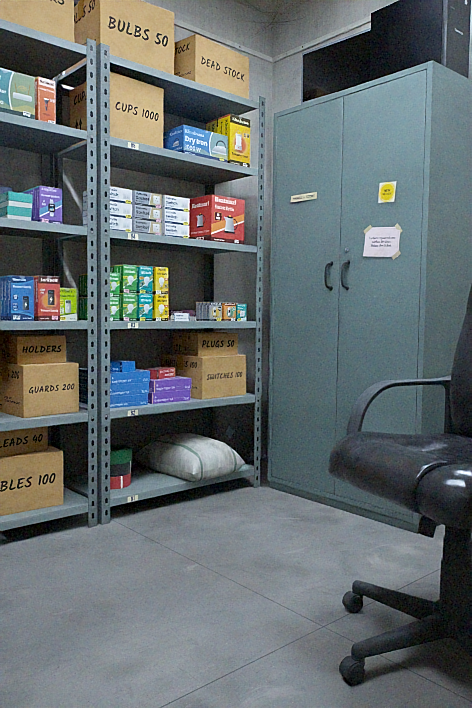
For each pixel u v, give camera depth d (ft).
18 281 7.516
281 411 9.915
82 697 4.602
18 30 7.230
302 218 9.433
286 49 11.576
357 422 5.760
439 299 8.127
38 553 7.331
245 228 11.647
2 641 5.368
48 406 7.891
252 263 11.817
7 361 8.093
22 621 5.719
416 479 4.441
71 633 5.516
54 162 9.031
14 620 5.735
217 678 4.861
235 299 11.583
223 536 7.962
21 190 8.791
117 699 4.583
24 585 6.470
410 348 8.090
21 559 7.147
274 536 7.984
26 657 5.125
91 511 8.221
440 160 7.952
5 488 7.659
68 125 9.202
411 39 8.419
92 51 7.853
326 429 9.218
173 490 9.111
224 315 9.695
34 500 7.901
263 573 6.841
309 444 9.485
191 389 9.685
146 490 8.843
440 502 4.236
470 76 8.895
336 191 8.922
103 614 5.869
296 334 9.610
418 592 6.416
